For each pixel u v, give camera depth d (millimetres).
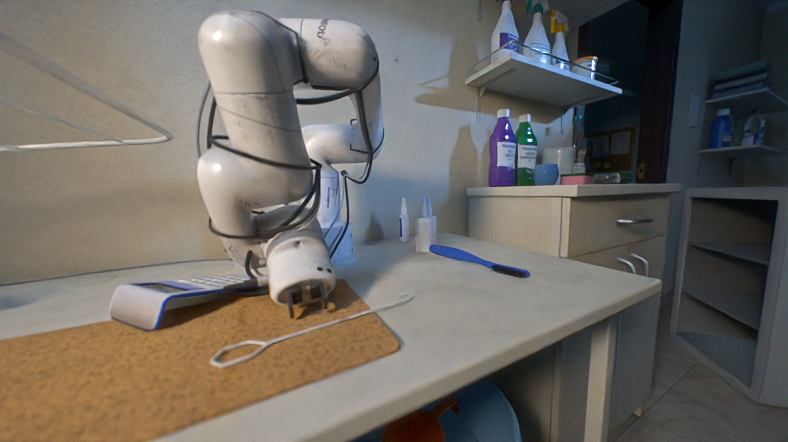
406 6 737
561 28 907
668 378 1168
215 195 278
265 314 293
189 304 332
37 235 454
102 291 384
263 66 243
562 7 968
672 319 1447
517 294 342
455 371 202
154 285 315
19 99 431
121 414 161
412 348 229
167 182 530
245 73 238
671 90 1583
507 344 232
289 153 291
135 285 300
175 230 543
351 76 325
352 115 694
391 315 291
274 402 173
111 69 477
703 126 1920
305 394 179
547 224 646
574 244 618
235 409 166
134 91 494
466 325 266
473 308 304
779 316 932
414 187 806
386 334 246
